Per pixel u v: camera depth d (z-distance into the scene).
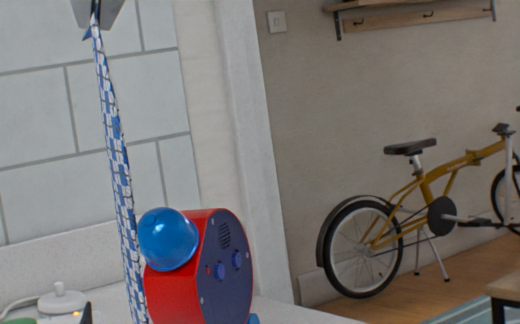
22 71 0.919
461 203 4.225
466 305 3.345
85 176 0.963
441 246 4.125
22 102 0.920
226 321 0.701
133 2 0.993
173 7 1.032
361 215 3.858
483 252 4.120
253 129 1.081
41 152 0.933
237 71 1.067
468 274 3.792
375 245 3.908
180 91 1.030
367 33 3.866
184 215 0.700
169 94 1.022
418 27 4.045
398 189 3.982
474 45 4.270
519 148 4.480
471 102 4.258
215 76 1.066
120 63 0.985
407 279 3.878
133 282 0.523
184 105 1.033
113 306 0.877
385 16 3.908
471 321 3.146
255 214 1.085
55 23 0.940
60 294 0.869
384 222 3.936
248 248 0.753
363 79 3.854
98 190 0.972
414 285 3.765
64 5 0.945
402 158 3.993
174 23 1.033
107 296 0.921
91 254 0.959
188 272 0.662
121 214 0.514
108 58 0.977
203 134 1.058
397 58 3.970
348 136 3.809
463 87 4.224
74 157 0.955
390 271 3.703
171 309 0.669
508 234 4.387
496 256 4.007
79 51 0.957
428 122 4.086
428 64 4.084
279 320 0.758
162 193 1.018
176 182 1.028
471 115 4.259
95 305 0.889
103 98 0.504
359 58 3.840
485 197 4.328
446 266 3.985
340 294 3.774
